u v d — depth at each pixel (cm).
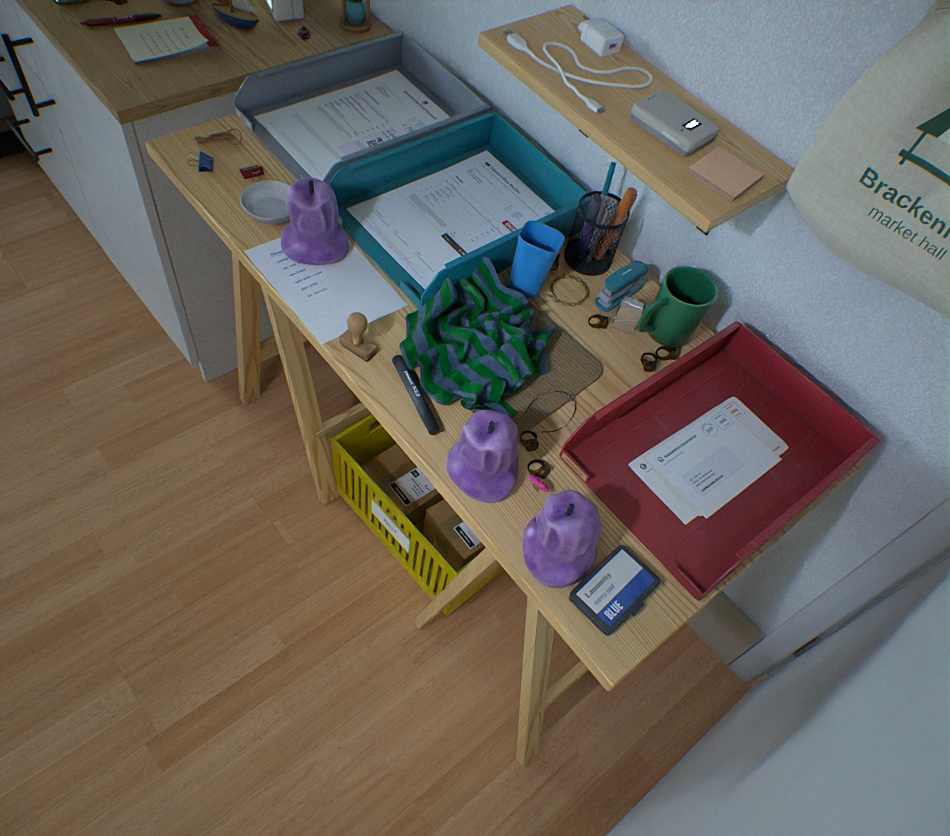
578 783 147.8
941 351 95.7
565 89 101.4
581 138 125.4
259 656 152.2
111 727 141.5
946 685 58.7
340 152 128.6
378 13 151.8
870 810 48.9
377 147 121.5
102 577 156.5
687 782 119.8
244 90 127.9
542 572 89.8
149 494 167.9
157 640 151.2
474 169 131.2
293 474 175.6
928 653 71.4
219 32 139.8
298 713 147.4
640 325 110.9
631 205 115.3
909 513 111.1
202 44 136.0
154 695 145.6
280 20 143.9
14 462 167.5
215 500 169.3
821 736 76.5
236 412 182.6
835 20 86.6
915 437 104.4
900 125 78.6
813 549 129.7
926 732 53.2
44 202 210.7
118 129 129.5
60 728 140.1
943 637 72.1
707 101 104.2
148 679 147.0
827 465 107.0
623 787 148.6
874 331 101.4
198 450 175.6
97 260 202.2
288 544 166.0
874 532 117.8
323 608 159.3
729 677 164.0
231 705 146.5
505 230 124.1
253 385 177.6
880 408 106.4
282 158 125.9
